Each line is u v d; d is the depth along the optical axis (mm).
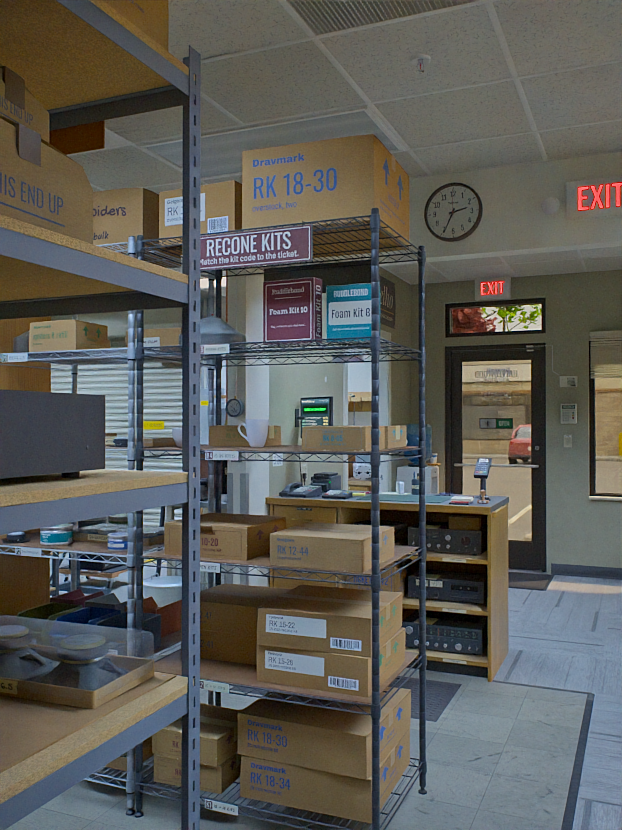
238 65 2943
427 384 7538
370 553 2488
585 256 6339
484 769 3096
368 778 2459
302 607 2600
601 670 4331
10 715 1234
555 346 7071
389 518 4947
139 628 2733
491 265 6692
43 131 1258
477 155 3932
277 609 2570
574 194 3914
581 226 3947
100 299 1521
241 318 4442
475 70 2985
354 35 2715
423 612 2900
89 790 2921
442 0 2502
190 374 1403
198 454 1427
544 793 2896
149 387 8761
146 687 1364
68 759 1105
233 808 2573
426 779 3010
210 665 2770
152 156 3945
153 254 2832
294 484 4757
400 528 4525
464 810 2770
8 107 1172
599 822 2686
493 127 3562
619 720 3605
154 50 1309
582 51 2832
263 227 2555
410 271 6965
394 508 4329
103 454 1312
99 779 3011
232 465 4455
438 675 4246
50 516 1073
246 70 2984
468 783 2977
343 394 5874
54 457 1196
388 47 2800
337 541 2452
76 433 1246
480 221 4149
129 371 2759
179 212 2835
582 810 2769
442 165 4088
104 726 1200
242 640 2795
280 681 2570
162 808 2784
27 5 1170
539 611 5680
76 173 1266
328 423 4828
